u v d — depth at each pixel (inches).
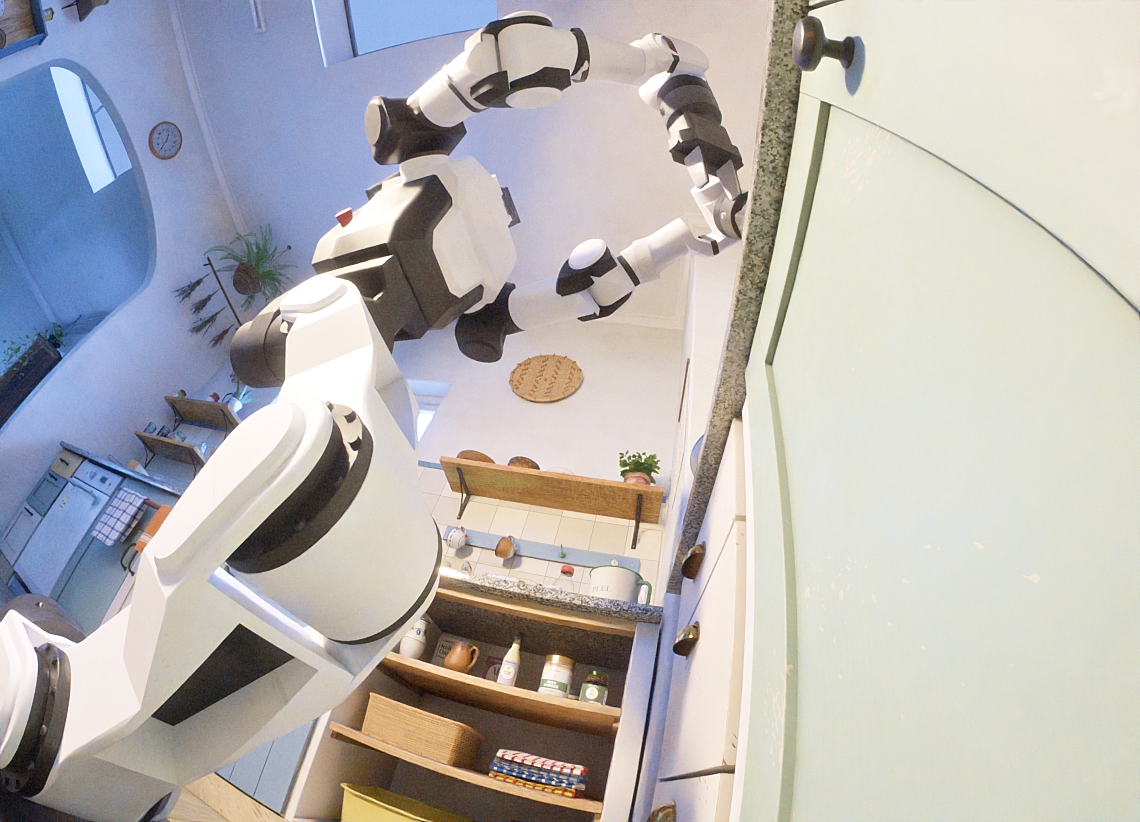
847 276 8.63
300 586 9.69
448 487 83.92
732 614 15.19
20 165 86.00
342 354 15.75
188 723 9.91
